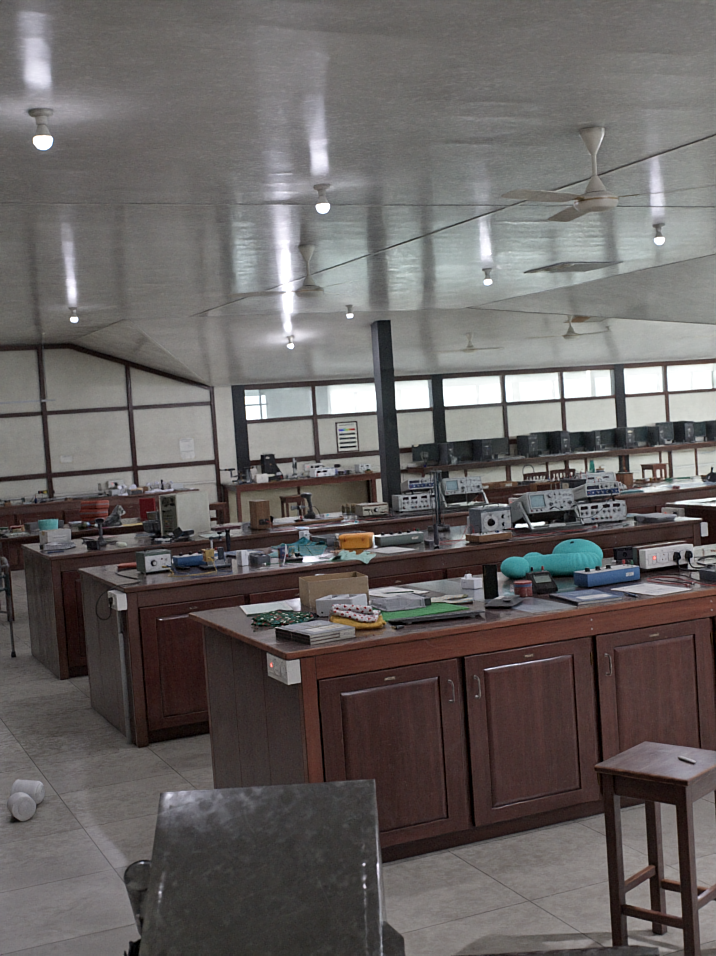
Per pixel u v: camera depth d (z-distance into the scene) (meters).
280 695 4.894
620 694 5.251
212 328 15.222
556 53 4.552
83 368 17.488
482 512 8.255
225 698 5.564
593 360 20.573
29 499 17.220
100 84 4.550
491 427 20.164
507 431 20.257
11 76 4.373
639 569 5.828
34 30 3.893
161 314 14.016
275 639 4.925
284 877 2.807
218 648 5.598
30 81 4.450
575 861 4.771
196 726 7.105
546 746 5.105
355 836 2.886
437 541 7.669
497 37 4.303
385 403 16.079
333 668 4.719
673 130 6.031
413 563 7.588
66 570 8.964
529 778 5.075
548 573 5.705
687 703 5.392
